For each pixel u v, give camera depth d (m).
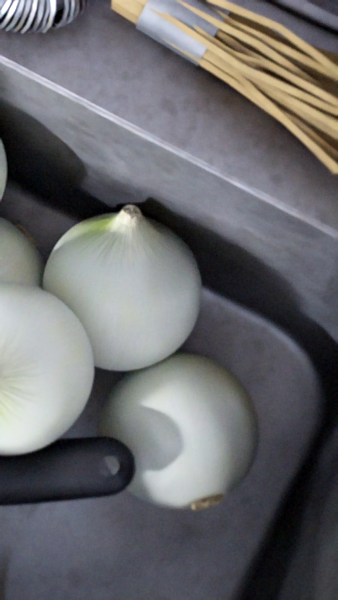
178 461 0.656
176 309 0.653
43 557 0.722
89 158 0.660
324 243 0.597
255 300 0.734
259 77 0.565
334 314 0.678
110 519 0.726
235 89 0.598
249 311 0.751
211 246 0.686
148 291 0.646
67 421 0.617
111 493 0.639
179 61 0.601
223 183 0.594
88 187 0.704
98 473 0.637
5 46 0.602
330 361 0.721
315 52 0.560
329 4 0.611
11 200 0.767
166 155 0.599
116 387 0.691
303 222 0.587
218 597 0.717
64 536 0.724
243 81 0.573
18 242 0.692
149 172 0.632
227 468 0.662
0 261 0.678
